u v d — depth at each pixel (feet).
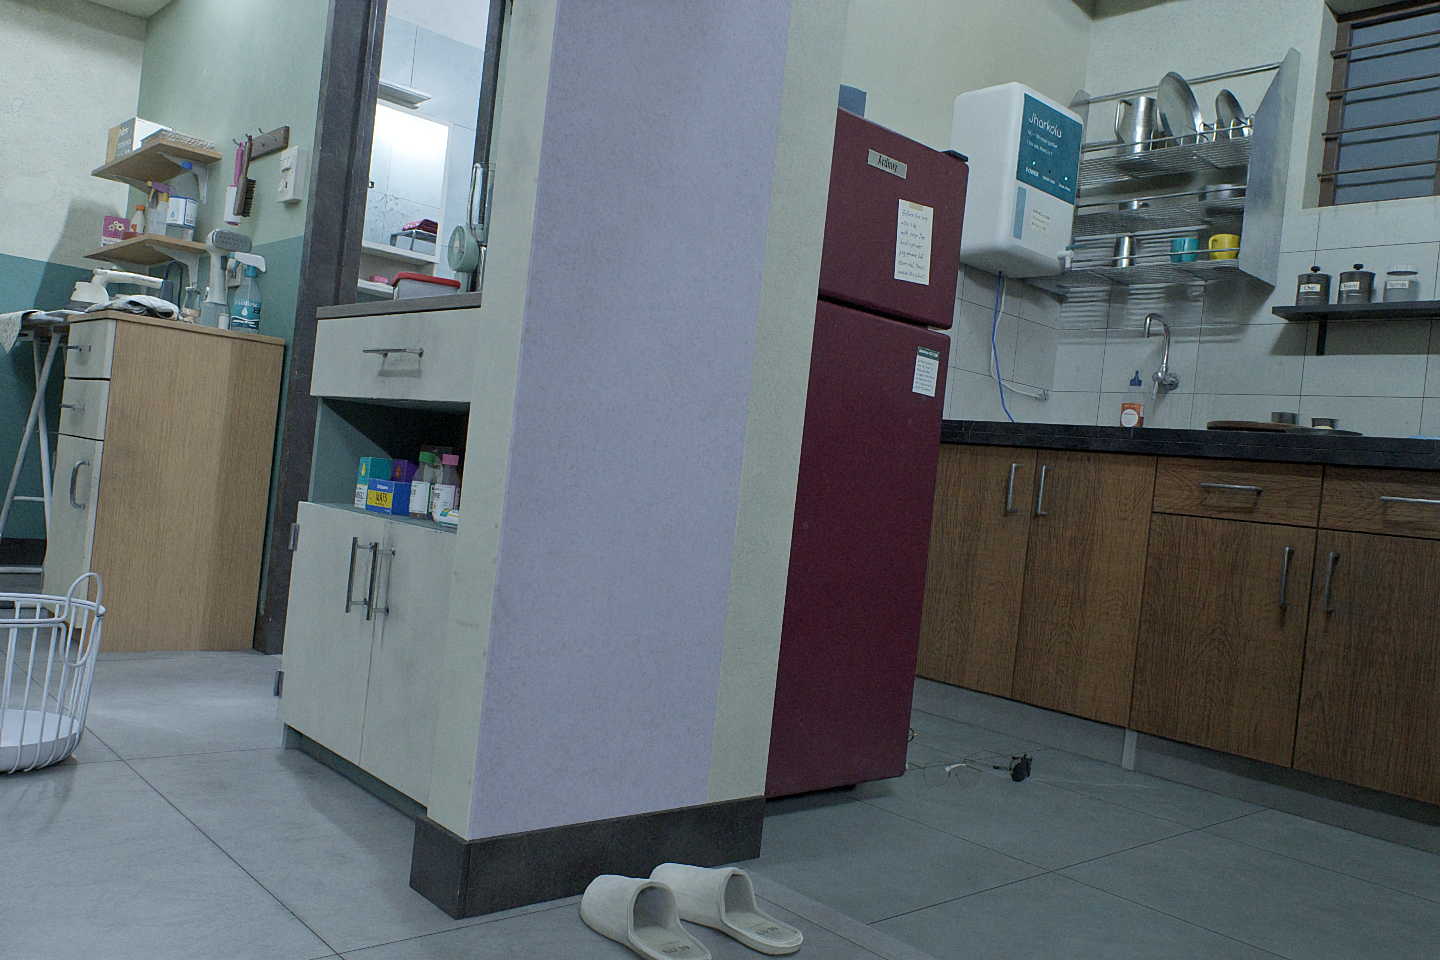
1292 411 10.267
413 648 5.911
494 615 4.892
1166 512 9.029
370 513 6.596
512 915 4.944
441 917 4.843
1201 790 8.707
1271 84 10.077
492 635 4.892
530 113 4.960
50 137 14.036
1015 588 9.984
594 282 5.115
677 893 5.107
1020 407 11.711
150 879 4.916
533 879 5.080
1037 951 5.169
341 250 10.272
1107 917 5.708
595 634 5.261
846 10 6.083
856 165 6.828
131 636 9.598
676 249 5.419
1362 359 9.871
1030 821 7.324
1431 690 7.587
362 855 5.468
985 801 7.702
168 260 13.129
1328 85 10.553
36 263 14.033
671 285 5.414
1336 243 10.102
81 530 9.421
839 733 7.102
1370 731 7.836
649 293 5.329
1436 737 7.544
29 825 5.396
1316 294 9.881
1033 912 5.667
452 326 5.872
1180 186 11.214
